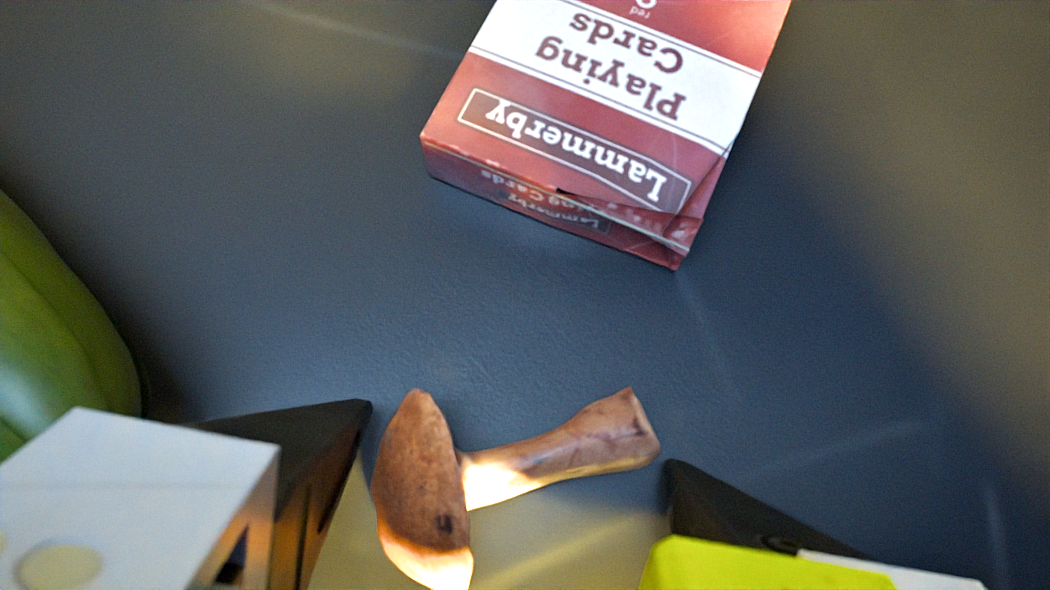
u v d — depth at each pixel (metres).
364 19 0.189
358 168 0.174
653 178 0.159
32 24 0.183
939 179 0.183
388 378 0.158
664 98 0.164
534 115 0.160
